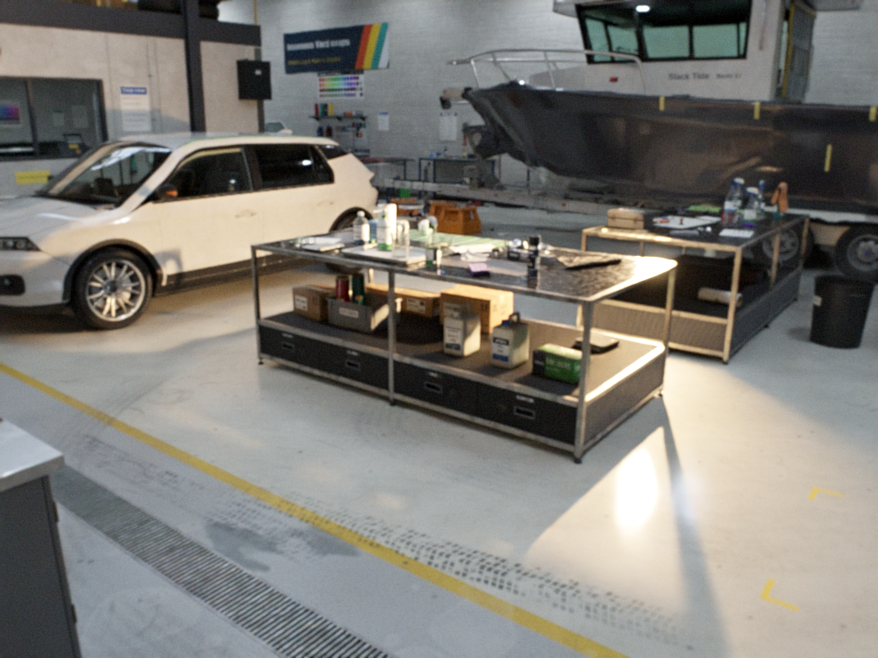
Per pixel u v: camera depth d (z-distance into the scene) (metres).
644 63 8.462
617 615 2.376
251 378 4.567
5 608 1.475
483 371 3.778
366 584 2.535
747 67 7.782
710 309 5.068
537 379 3.662
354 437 3.726
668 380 4.576
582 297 3.269
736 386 4.475
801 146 7.478
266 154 8.352
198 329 5.631
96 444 3.604
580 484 3.252
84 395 4.255
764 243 8.008
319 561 2.666
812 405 4.171
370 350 4.147
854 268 7.488
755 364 4.888
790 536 2.830
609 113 8.677
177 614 2.361
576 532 2.867
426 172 12.216
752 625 2.320
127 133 9.442
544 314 6.136
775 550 2.737
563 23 12.870
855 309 5.115
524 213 12.935
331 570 2.613
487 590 2.506
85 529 2.849
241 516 2.966
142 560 2.650
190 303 6.433
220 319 5.919
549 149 9.579
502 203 13.702
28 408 4.051
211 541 2.784
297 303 4.841
